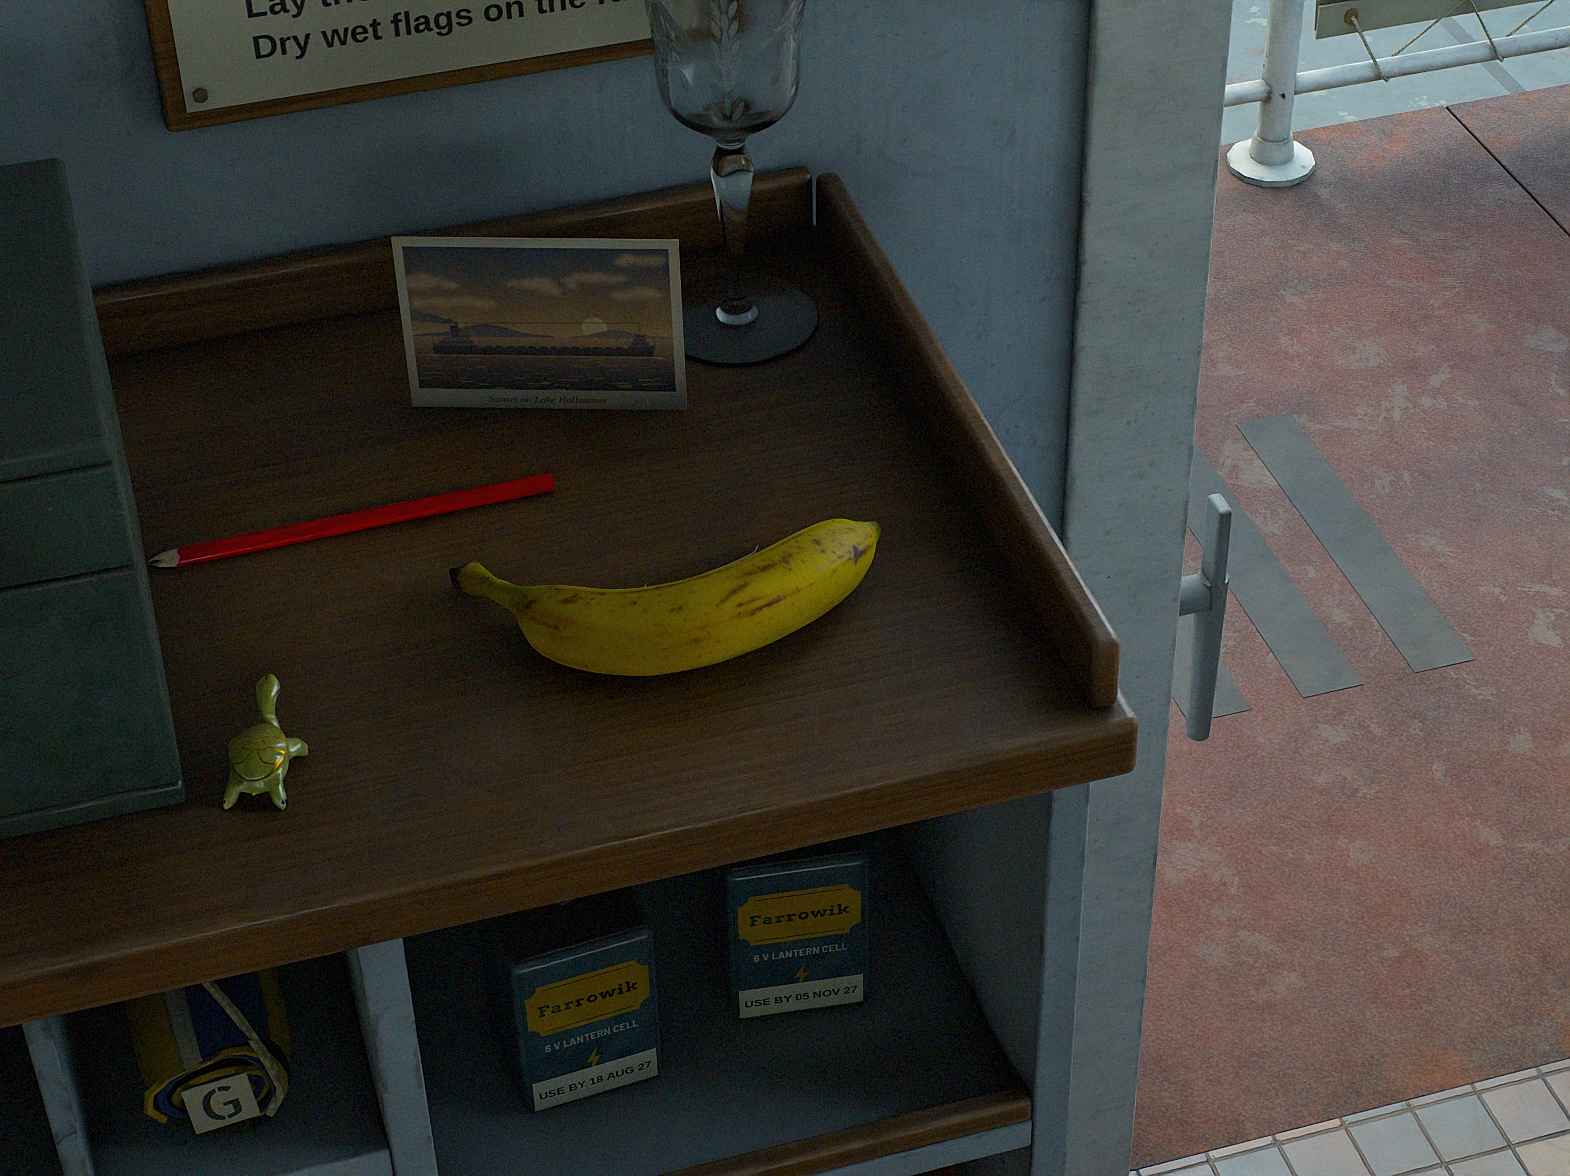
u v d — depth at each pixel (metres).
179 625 1.179
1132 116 1.419
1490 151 3.271
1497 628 2.621
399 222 1.343
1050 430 1.539
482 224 1.348
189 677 1.153
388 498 1.243
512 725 1.127
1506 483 2.789
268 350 1.332
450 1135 1.288
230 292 1.324
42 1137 1.183
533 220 1.351
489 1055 1.324
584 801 1.093
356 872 1.065
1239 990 2.283
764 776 1.101
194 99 1.260
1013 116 1.408
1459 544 2.717
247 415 1.293
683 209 1.368
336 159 1.313
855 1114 1.292
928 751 1.111
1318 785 2.464
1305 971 2.297
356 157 1.316
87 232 1.299
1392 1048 2.233
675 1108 1.297
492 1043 1.330
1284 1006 2.269
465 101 1.314
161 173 1.292
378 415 1.291
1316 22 3.183
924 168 1.411
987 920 1.295
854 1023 1.335
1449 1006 2.265
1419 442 2.843
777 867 1.278
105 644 1.038
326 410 1.294
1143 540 1.598
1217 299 3.047
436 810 1.090
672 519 1.227
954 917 1.353
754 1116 1.293
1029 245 1.459
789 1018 1.338
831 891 1.290
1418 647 2.601
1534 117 3.327
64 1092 1.104
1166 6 1.385
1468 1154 2.151
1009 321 1.486
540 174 1.350
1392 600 2.653
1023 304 1.481
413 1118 1.166
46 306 1.049
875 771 1.102
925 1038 1.327
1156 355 1.518
